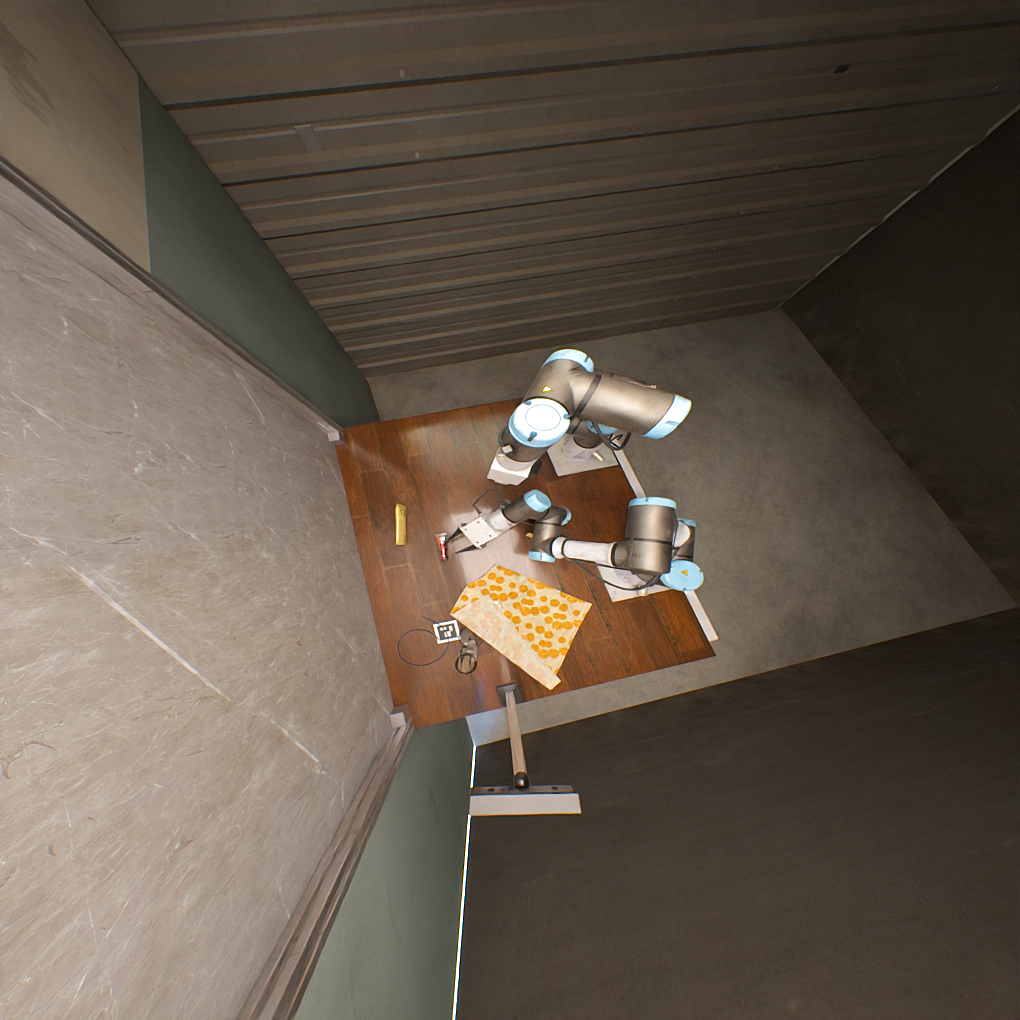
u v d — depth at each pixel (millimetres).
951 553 1580
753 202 1235
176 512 347
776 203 1251
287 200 916
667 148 987
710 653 730
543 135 880
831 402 1828
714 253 1451
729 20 748
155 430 356
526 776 437
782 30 774
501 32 695
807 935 570
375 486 837
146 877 229
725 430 1766
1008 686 1040
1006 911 548
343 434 872
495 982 595
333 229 1006
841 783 834
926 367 1531
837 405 1823
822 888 630
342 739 489
